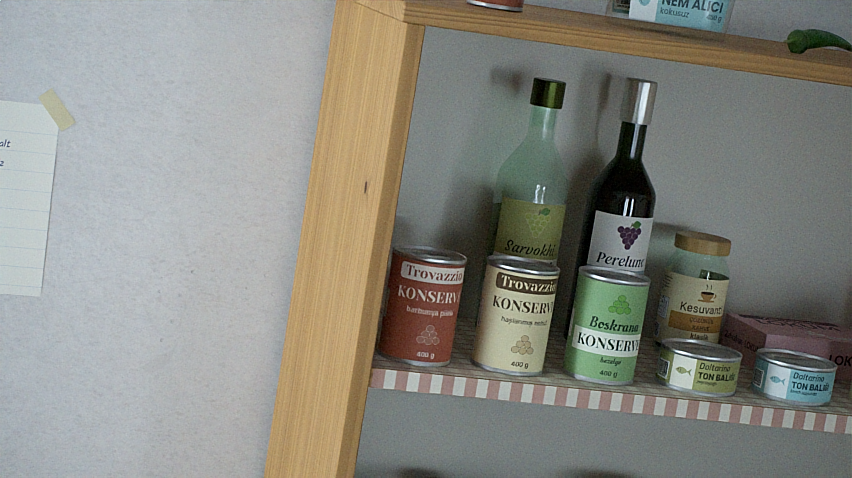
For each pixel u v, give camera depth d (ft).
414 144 8.079
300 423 7.717
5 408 7.968
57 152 7.839
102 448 8.084
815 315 8.604
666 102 8.287
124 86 7.853
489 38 8.072
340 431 7.153
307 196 8.019
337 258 7.463
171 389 8.105
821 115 8.451
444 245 8.180
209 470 8.199
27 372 7.963
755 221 8.467
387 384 7.155
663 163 8.330
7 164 7.802
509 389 7.262
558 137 8.209
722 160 8.386
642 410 7.392
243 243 8.067
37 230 7.872
